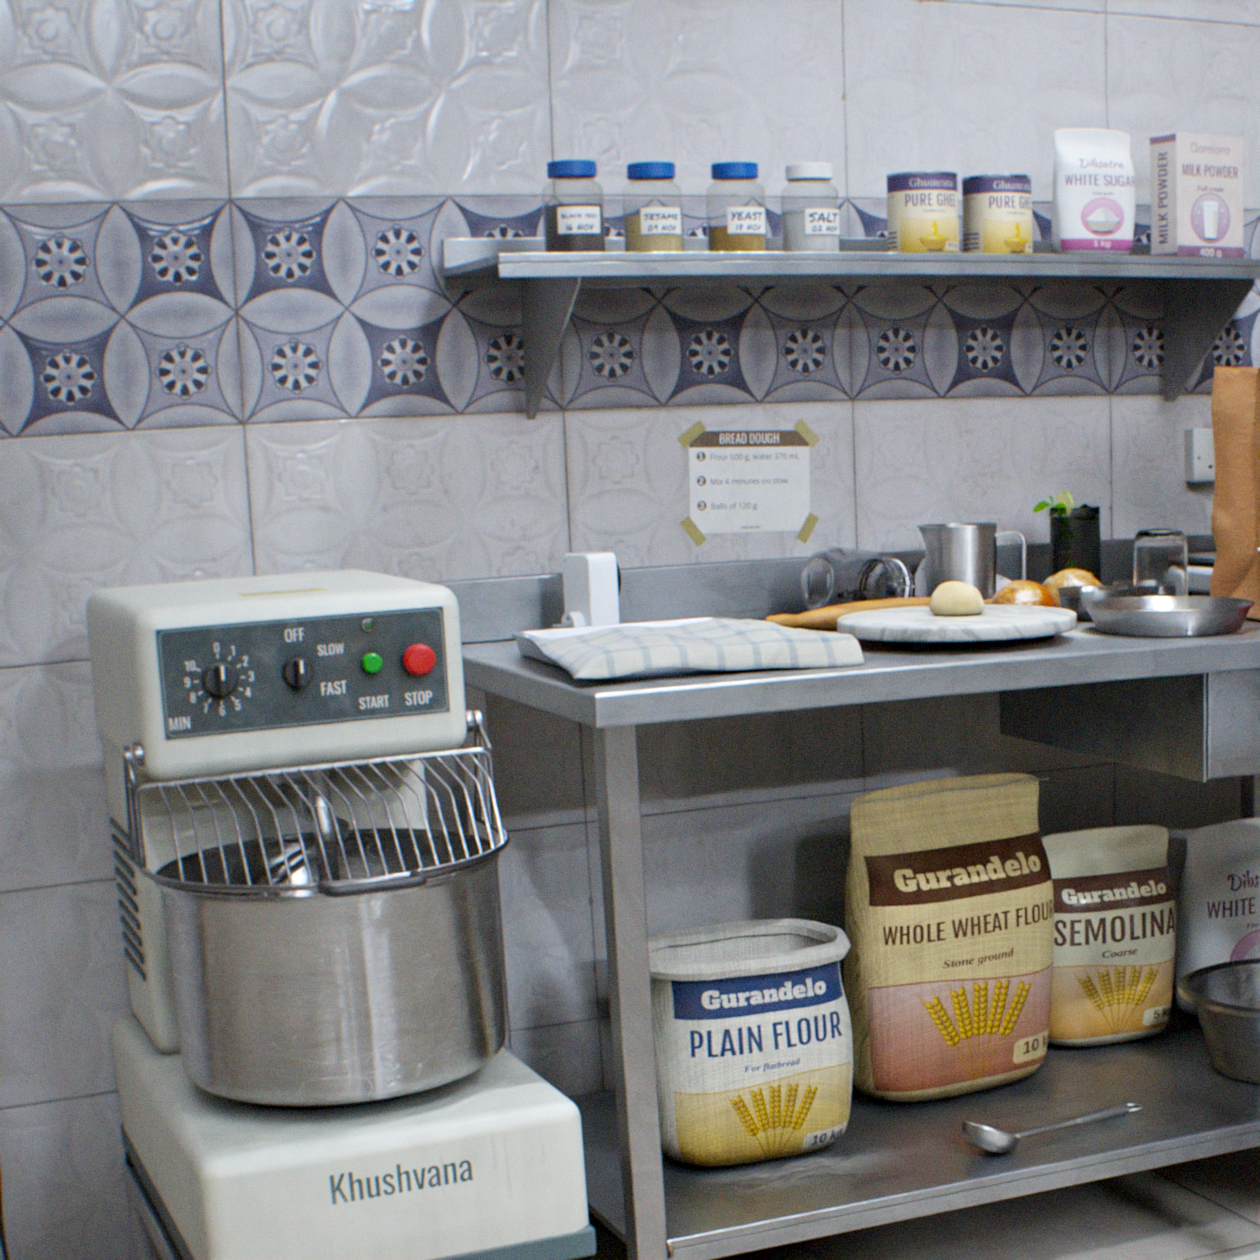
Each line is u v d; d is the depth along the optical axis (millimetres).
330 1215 2399
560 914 3284
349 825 2635
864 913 3122
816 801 3444
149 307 2821
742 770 3374
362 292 2950
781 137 3183
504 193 3011
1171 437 3606
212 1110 2504
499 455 3092
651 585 3204
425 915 2428
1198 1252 3187
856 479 3359
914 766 3512
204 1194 2338
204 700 2461
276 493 2955
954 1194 2905
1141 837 3469
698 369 3203
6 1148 2963
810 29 3166
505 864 3226
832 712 3424
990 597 3256
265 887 2335
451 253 2969
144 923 2687
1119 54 3411
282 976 2381
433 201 2967
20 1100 2960
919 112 3276
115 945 2980
